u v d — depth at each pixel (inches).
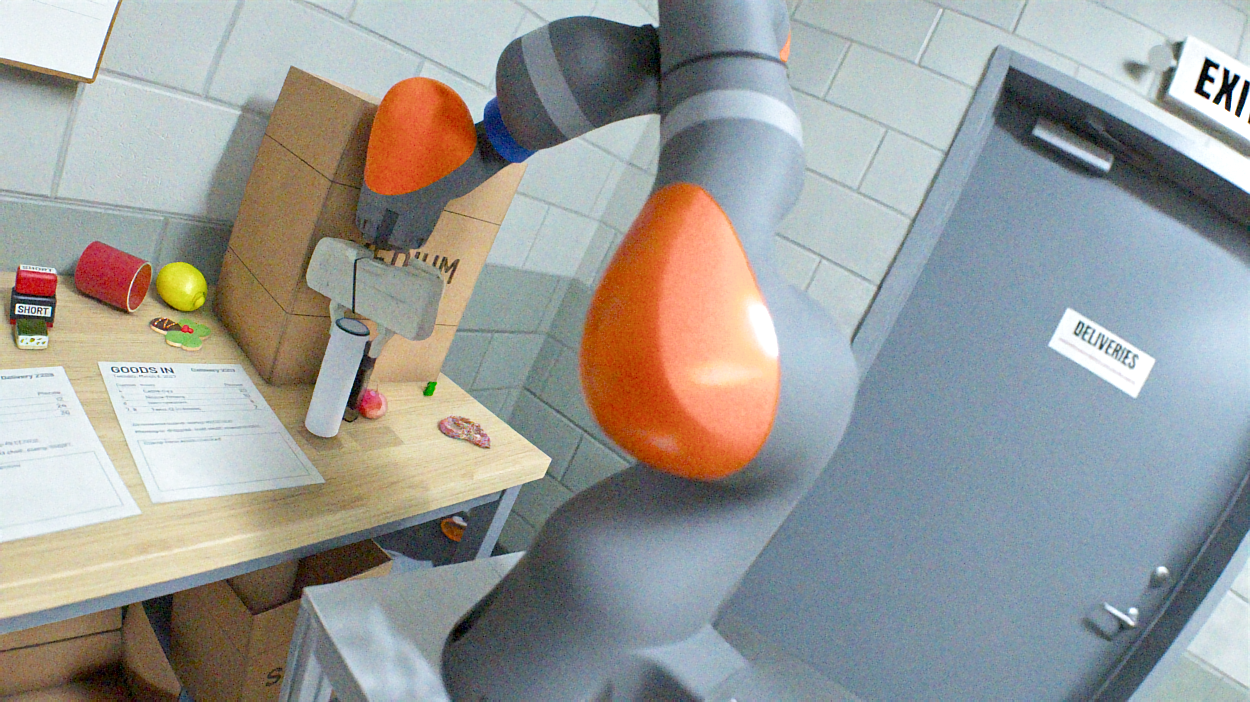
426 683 19.64
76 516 16.64
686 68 21.27
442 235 37.43
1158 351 55.85
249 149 36.71
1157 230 55.66
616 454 76.81
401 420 36.13
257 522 22.30
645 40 26.05
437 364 42.86
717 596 19.33
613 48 24.84
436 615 23.10
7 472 15.85
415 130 26.24
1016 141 62.45
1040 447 61.68
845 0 64.24
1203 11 46.61
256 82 34.61
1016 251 62.88
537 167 63.14
